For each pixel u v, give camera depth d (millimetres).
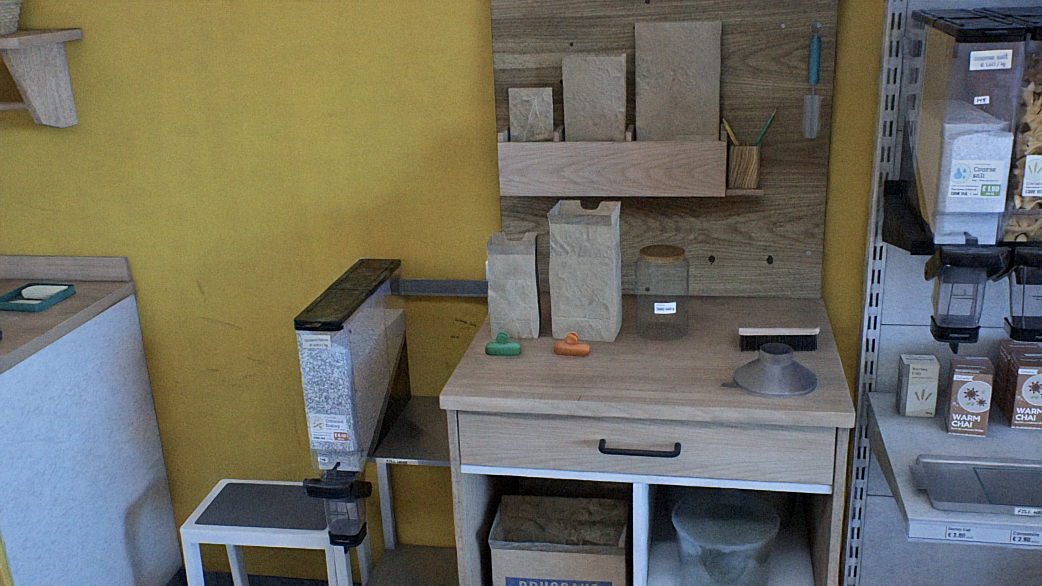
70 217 2402
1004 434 1903
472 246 2236
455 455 1787
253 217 2312
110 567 2363
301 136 2224
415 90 2141
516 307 1939
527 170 2036
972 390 1872
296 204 2281
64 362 2177
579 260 1886
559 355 1872
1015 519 1631
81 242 2419
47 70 2201
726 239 2096
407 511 2504
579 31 2010
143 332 2472
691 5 1954
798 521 2124
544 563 1931
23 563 2061
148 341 2478
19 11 2191
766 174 2036
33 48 2154
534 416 1732
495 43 2049
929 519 1645
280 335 2403
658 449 1709
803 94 1971
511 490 2272
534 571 1940
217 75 2213
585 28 2006
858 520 2209
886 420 1977
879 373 2093
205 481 2589
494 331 1961
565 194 2038
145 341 2480
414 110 2157
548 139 2056
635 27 1965
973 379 1865
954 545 2191
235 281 2377
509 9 2021
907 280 2018
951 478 1752
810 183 2026
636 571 1803
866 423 2130
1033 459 1775
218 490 2398
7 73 2305
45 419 2119
